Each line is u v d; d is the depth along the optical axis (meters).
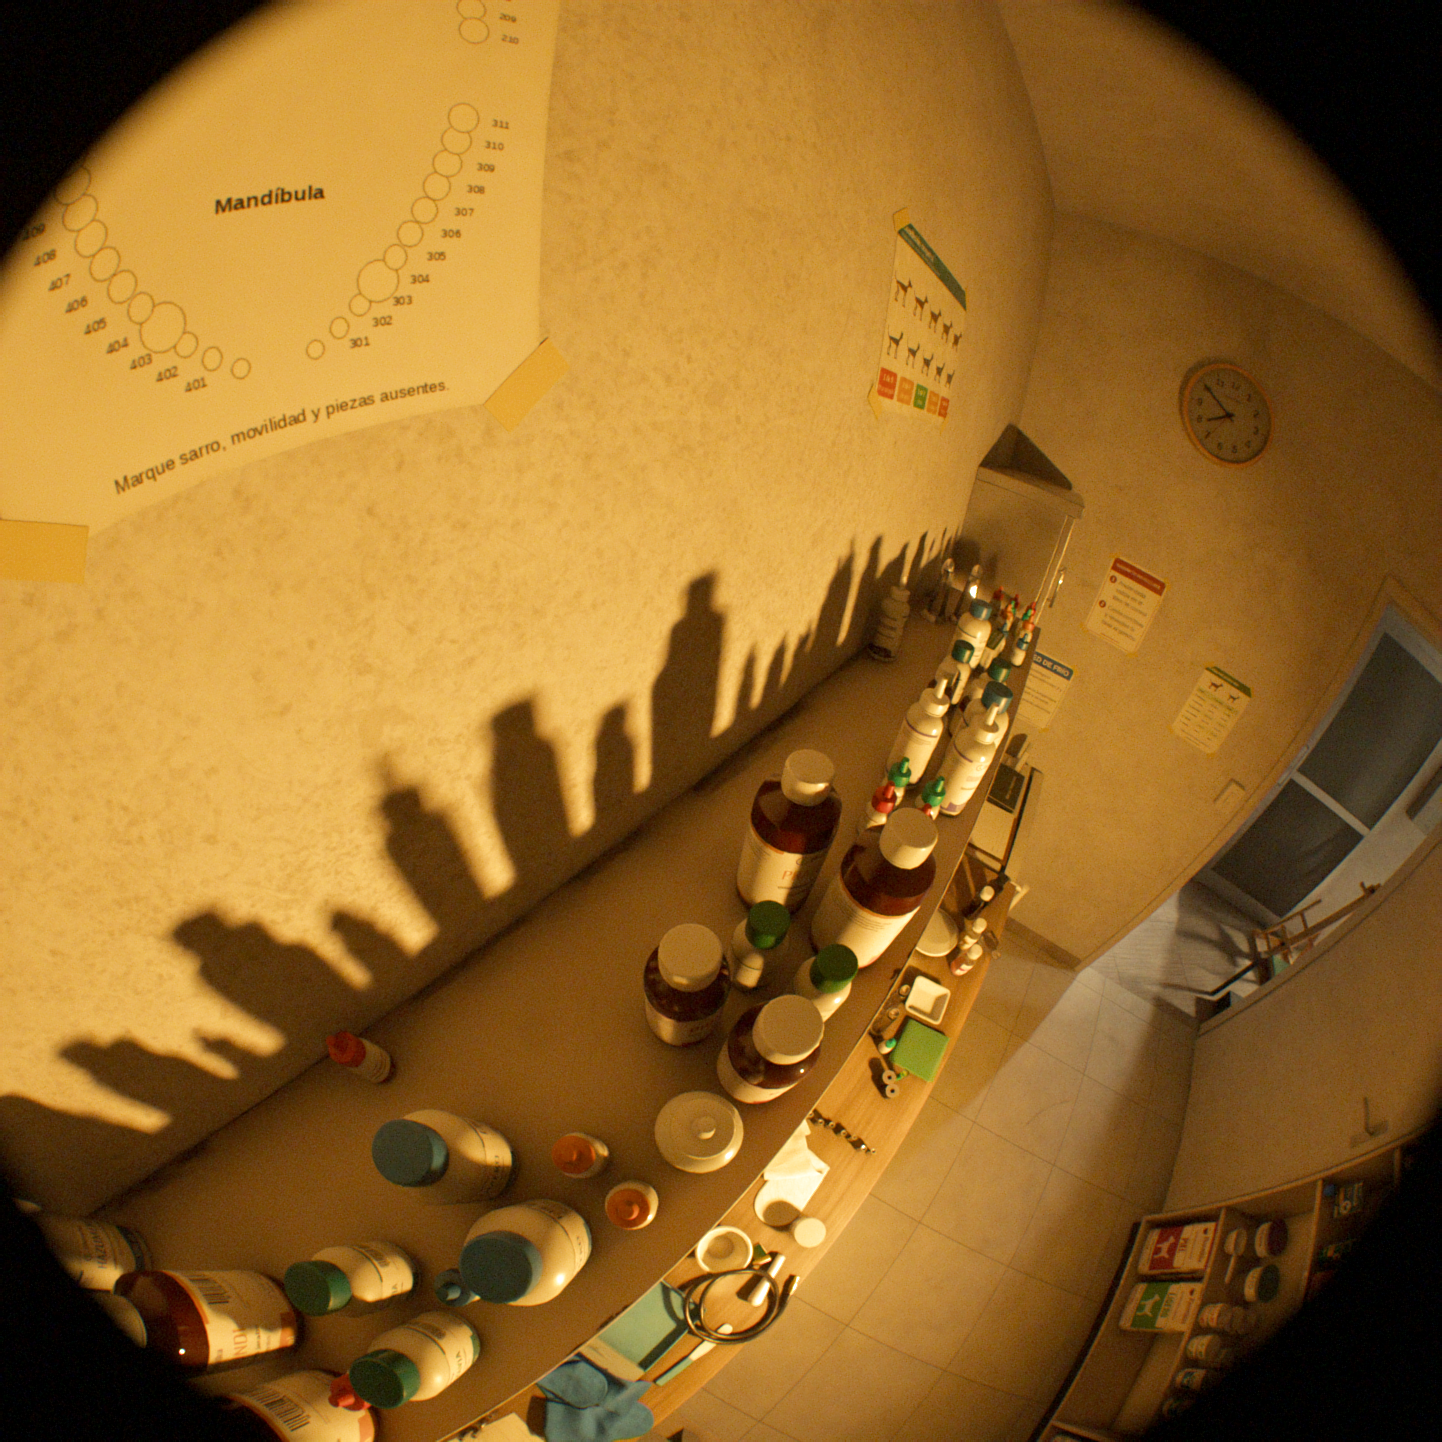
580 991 0.297
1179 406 0.745
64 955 0.070
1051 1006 1.615
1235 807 1.024
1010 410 0.935
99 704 0.080
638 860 0.390
